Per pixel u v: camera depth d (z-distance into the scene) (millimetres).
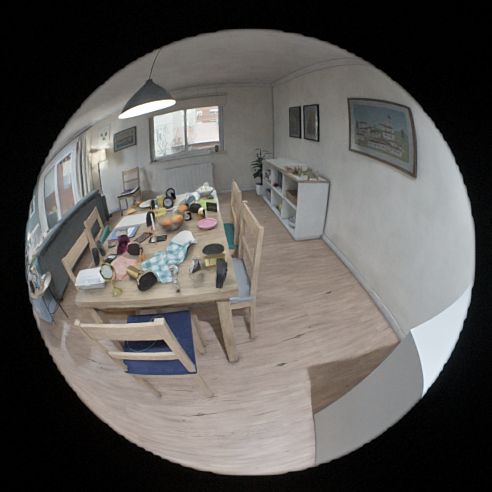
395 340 1270
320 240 2628
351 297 1774
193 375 824
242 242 1376
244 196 4030
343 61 930
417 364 251
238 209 1515
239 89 3018
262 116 3465
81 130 2289
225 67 1818
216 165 3894
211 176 3889
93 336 516
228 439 763
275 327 1563
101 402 721
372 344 1304
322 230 2595
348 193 1939
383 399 329
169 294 833
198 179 3863
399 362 335
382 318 1507
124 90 1518
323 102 1806
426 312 978
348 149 1725
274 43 884
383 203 1443
